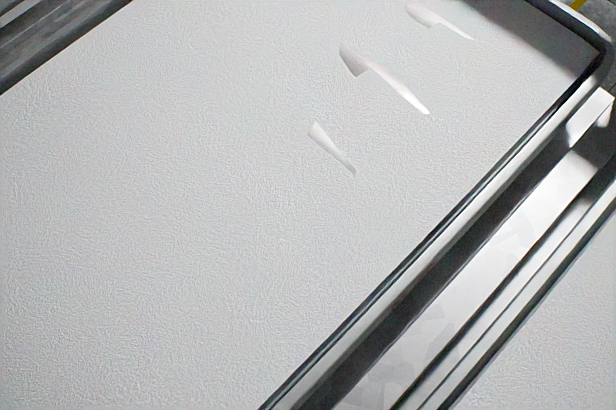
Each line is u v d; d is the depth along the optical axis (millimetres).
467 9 525
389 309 410
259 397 385
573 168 505
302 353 397
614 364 390
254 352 397
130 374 391
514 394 382
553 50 504
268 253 427
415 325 449
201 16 524
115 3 532
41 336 403
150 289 416
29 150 466
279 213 441
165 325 405
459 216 431
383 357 439
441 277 490
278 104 482
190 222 438
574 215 512
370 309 402
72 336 402
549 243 502
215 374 391
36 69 503
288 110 479
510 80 491
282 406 376
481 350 389
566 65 497
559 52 503
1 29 1401
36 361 395
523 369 389
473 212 432
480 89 488
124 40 513
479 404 381
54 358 396
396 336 470
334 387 453
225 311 409
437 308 454
